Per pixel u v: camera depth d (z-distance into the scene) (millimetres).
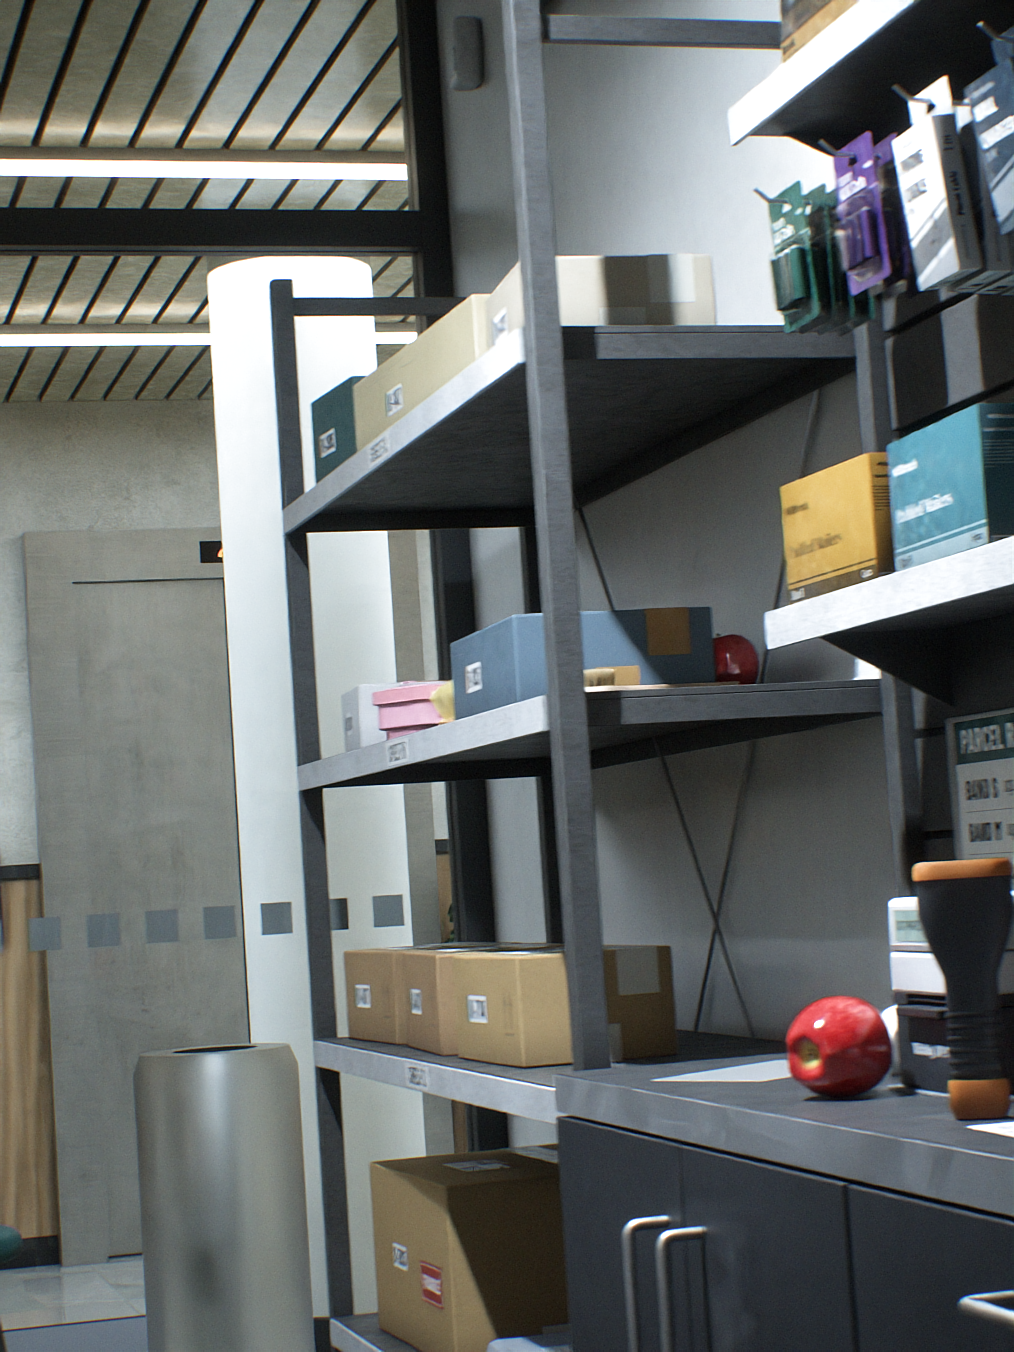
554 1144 3597
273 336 3748
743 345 2640
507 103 3943
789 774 2990
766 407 2969
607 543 3578
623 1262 2302
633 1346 2167
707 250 3170
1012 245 2174
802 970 2977
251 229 4188
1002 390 2431
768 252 2986
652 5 3319
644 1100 2236
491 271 4061
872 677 2761
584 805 2520
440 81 4298
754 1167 1990
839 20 2306
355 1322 3574
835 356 2667
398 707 3292
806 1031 2027
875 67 2373
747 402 3023
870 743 2773
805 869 2957
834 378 2784
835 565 2400
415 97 4283
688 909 3330
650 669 2802
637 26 2616
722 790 3197
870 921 2791
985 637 2459
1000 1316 1518
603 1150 2343
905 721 2619
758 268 3017
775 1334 1962
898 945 2059
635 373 2822
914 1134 1744
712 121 3136
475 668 2940
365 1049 3373
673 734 3309
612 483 3497
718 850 3219
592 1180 2378
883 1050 2024
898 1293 1746
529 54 2574
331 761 3468
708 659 2818
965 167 2194
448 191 4281
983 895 1804
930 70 2393
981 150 2077
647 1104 2229
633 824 3522
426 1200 3268
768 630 2524
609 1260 2340
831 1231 1852
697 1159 2110
